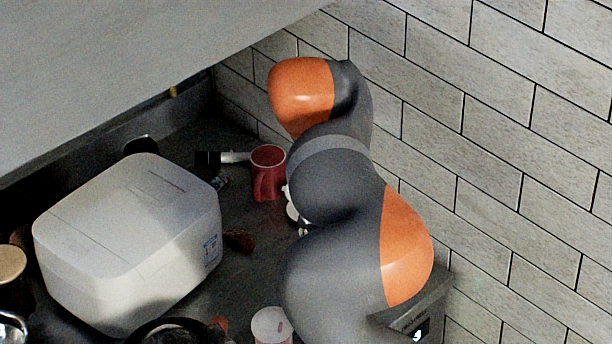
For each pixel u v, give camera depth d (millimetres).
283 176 2433
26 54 828
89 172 2466
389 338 1565
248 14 995
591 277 2027
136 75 924
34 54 833
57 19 835
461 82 2024
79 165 2432
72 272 2023
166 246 2064
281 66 1789
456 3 1934
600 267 1996
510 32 1876
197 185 2189
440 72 2052
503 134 2011
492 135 2034
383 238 1501
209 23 962
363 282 1484
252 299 2228
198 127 2636
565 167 1938
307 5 1052
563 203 1986
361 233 1504
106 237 2062
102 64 890
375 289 1491
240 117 2641
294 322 1516
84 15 852
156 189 2169
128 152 2435
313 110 1779
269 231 2379
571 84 1834
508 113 1975
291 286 1495
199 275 2199
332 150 1643
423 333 2366
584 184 1924
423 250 1518
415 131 2189
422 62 2074
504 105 1972
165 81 954
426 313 2339
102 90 903
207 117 2667
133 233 2074
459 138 2104
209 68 2634
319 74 1791
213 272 2279
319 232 1524
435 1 1970
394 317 2209
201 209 2137
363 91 1793
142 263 2025
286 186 2385
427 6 1991
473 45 1954
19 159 870
